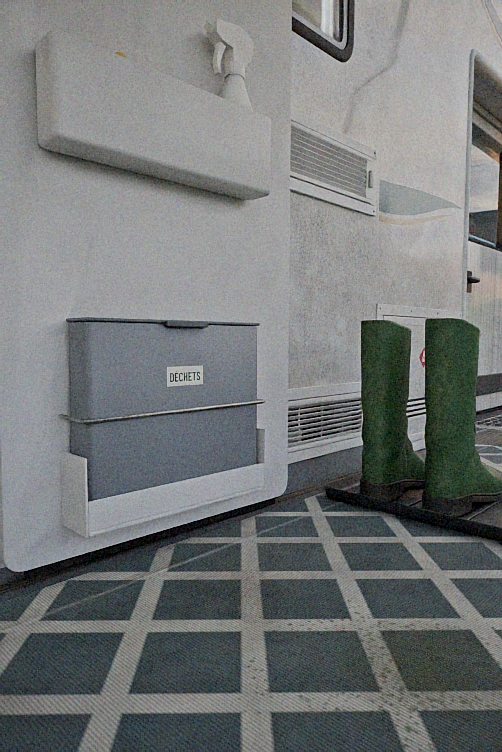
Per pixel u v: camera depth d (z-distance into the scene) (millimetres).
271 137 1025
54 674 544
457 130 1799
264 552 858
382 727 471
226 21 932
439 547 881
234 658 573
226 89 888
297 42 1188
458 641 606
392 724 475
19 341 717
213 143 845
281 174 1050
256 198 968
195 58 891
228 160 868
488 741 455
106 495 747
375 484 1100
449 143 1761
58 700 505
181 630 627
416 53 1572
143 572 783
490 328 2453
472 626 638
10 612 667
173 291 887
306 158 1221
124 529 847
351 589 732
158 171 814
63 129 677
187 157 811
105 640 606
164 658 572
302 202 1231
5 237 697
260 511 1062
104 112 713
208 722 477
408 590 729
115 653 581
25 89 704
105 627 633
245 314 1004
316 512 1057
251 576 771
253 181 909
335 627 635
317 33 1231
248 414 931
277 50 1023
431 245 1708
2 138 687
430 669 554
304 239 1244
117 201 806
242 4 955
